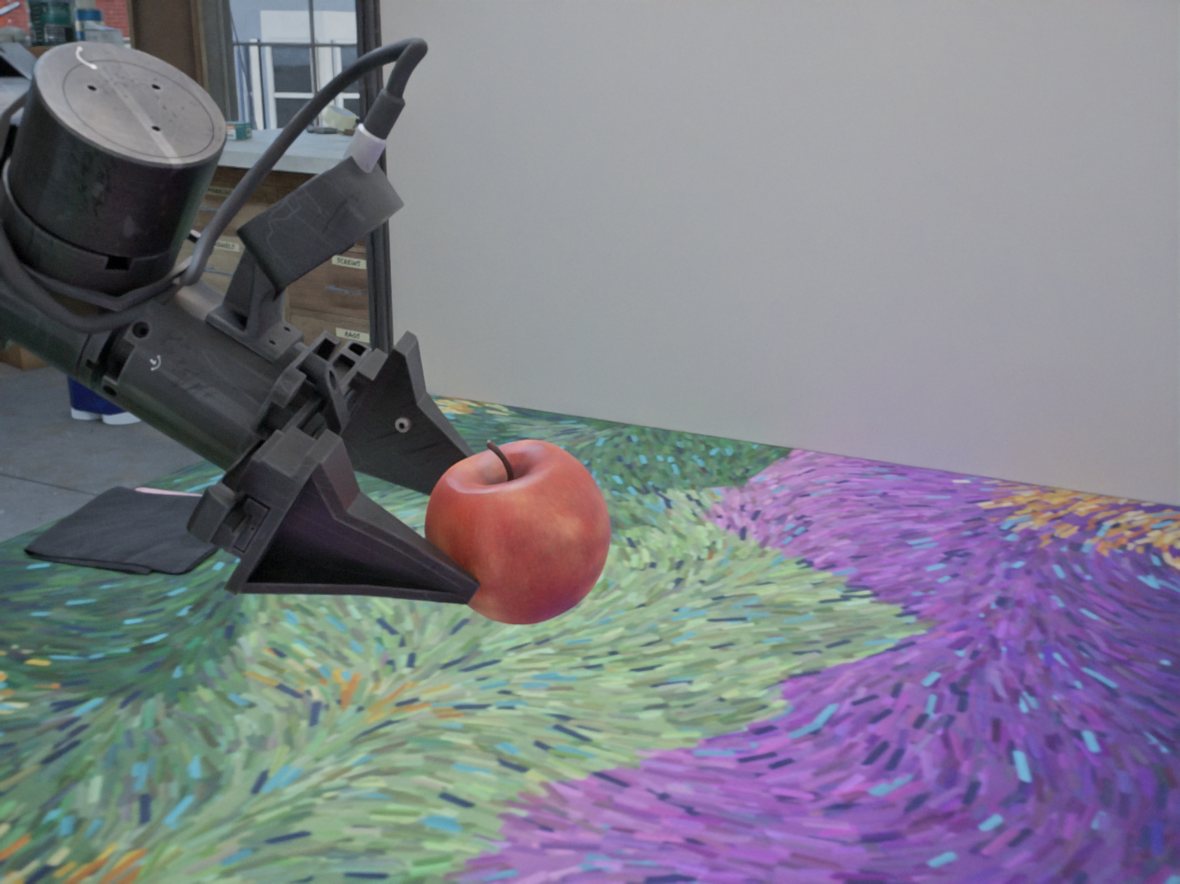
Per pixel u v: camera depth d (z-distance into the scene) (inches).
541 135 47.26
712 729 26.95
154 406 16.85
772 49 42.45
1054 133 39.27
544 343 49.85
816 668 29.71
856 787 24.88
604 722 27.18
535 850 22.78
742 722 27.25
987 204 40.78
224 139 15.87
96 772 25.05
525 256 49.09
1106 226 39.37
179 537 36.33
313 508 16.36
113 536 36.29
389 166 50.71
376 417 19.60
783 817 23.87
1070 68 38.54
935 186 41.35
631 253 47.00
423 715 27.37
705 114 44.16
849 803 24.34
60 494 122.40
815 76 42.07
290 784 24.73
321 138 143.12
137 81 15.71
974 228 41.18
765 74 42.80
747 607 32.95
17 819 23.50
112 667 29.31
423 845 22.88
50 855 22.46
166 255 16.37
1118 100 38.20
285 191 126.12
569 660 29.94
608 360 48.77
